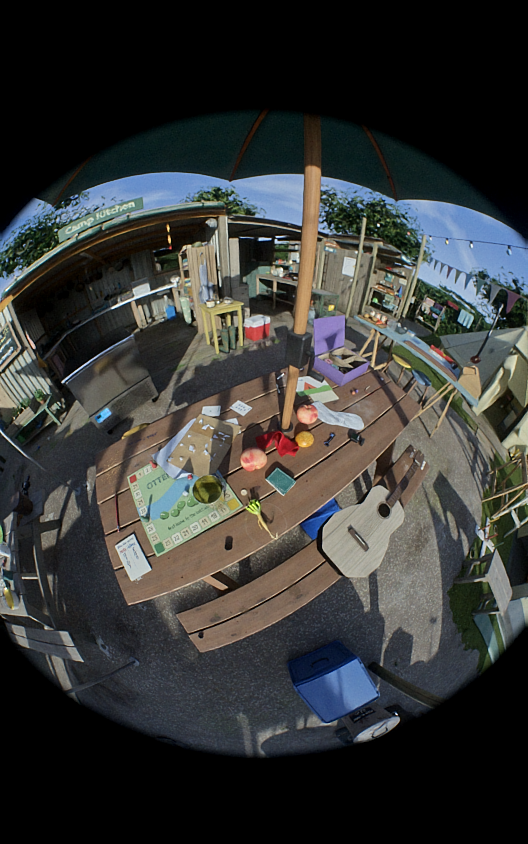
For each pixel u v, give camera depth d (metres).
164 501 0.602
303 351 0.486
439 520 1.110
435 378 2.534
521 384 1.458
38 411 1.402
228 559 0.499
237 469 0.702
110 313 3.011
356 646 0.596
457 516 1.086
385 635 0.599
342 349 1.141
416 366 2.702
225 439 0.769
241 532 0.555
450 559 0.851
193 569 0.470
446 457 1.512
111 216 0.589
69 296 1.940
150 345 2.940
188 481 0.654
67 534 0.967
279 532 0.555
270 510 0.601
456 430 1.762
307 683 0.324
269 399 0.917
